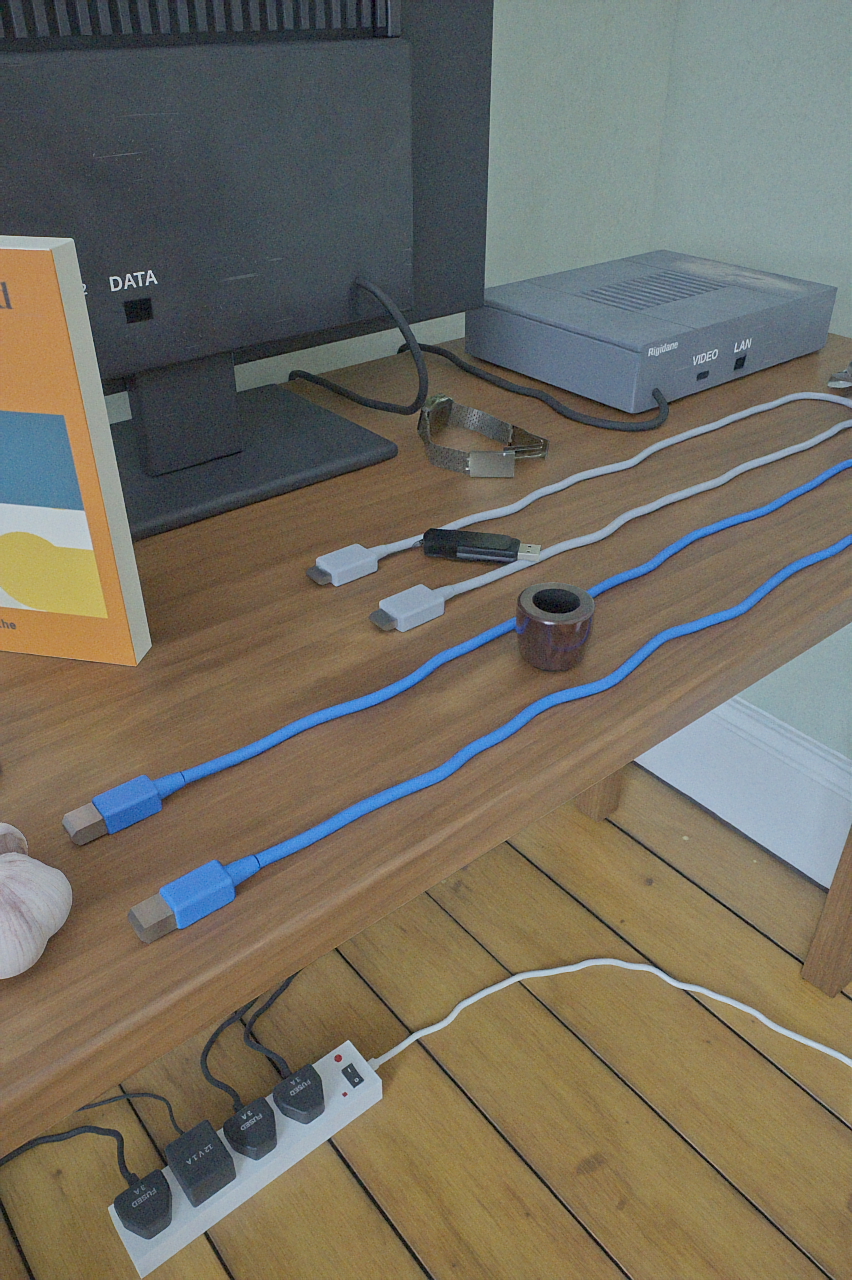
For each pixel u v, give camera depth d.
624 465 0.672
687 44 1.040
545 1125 1.021
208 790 0.406
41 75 0.487
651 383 0.750
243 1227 0.938
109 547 0.443
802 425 0.743
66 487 0.429
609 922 1.243
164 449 0.633
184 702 0.456
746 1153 0.995
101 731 0.439
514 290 0.856
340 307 0.659
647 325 0.765
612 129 1.052
